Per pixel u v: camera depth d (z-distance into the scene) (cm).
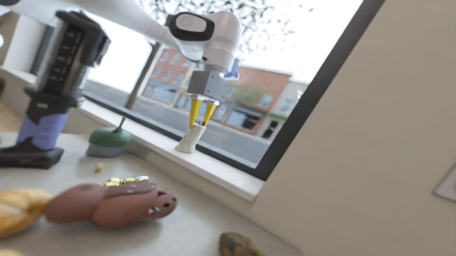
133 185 21.9
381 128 26.8
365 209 26.8
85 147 40.2
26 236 16.7
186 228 24.9
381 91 27.1
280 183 32.1
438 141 24.1
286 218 31.2
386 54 27.2
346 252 27.3
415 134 25.1
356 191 27.4
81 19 22.6
